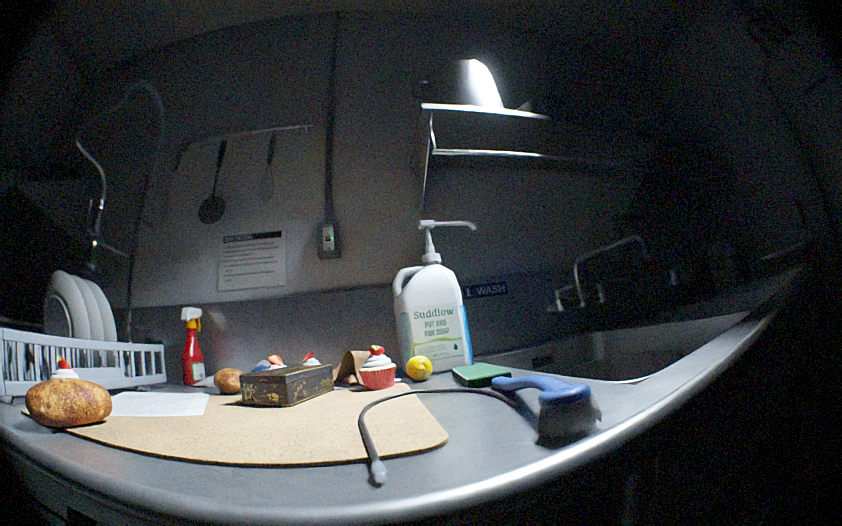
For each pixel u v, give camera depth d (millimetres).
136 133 848
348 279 893
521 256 1032
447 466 169
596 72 1553
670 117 1640
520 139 936
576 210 1147
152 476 113
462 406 320
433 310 638
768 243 1032
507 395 334
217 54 1032
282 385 375
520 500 120
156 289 743
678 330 545
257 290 826
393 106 1105
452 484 132
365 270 910
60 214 500
